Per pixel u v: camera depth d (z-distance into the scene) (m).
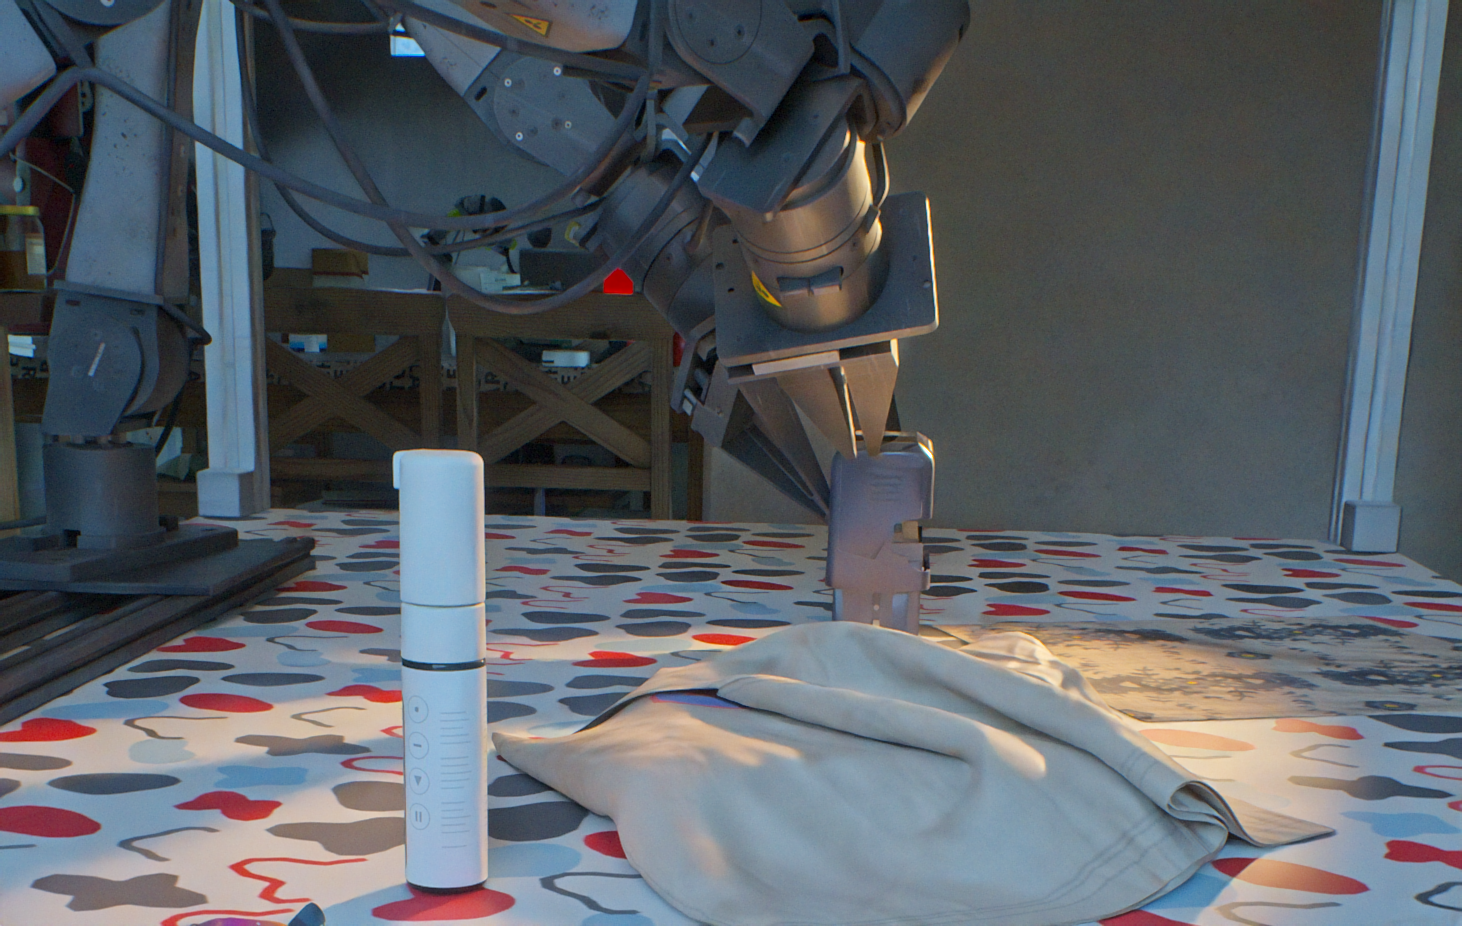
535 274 6.835
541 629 1.179
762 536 1.627
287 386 4.508
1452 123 2.408
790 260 0.900
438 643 0.647
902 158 2.500
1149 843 0.694
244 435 1.695
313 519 1.679
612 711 0.867
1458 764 0.887
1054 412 2.557
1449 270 2.452
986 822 0.684
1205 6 2.410
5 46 0.662
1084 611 1.284
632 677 1.043
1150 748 0.708
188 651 1.090
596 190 1.138
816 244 0.891
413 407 4.483
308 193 0.696
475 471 0.639
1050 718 0.731
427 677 0.650
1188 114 2.444
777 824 0.700
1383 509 1.588
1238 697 1.018
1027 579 1.418
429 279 6.997
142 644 1.074
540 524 1.676
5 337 2.881
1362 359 1.597
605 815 0.755
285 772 0.832
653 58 0.800
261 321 1.700
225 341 1.685
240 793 0.797
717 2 0.809
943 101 2.477
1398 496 2.530
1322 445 2.525
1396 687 1.052
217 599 1.206
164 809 0.771
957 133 2.484
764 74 0.830
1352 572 1.487
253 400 1.688
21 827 0.743
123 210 1.146
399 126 7.508
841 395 1.016
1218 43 2.419
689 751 0.722
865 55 0.867
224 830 0.744
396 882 0.685
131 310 1.166
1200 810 0.712
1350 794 0.831
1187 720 0.964
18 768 0.830
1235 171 2.454
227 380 1.693
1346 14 2.392
